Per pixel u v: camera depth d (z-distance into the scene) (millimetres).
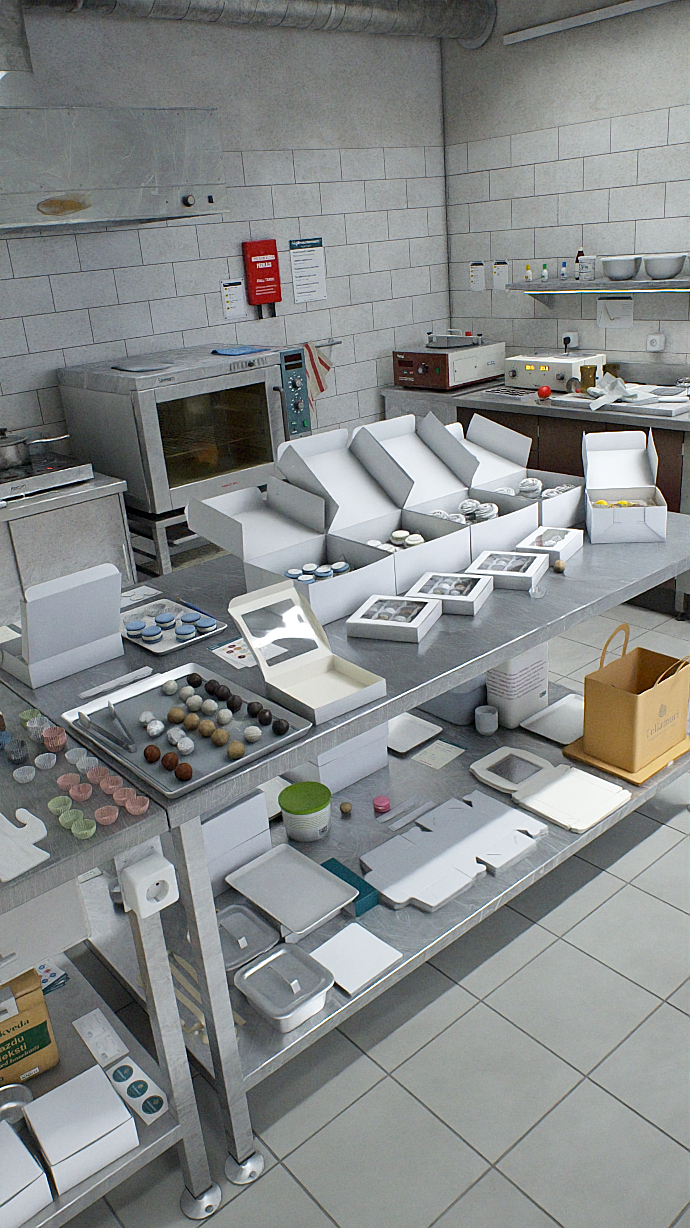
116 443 3737
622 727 2583
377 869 2295
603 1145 1854
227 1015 1712
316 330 4863
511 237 4957
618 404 4023
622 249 4491
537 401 4299
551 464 4369
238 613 1841
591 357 4543
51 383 4032
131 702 1820
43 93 3732
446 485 2658
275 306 4667
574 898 2527
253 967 1961
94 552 3644
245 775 1559
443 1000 2234
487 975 2296
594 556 2378
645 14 4075
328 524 2380
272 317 4643
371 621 2014
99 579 1896
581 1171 1808
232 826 2263
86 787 1537
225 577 2464
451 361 4800
